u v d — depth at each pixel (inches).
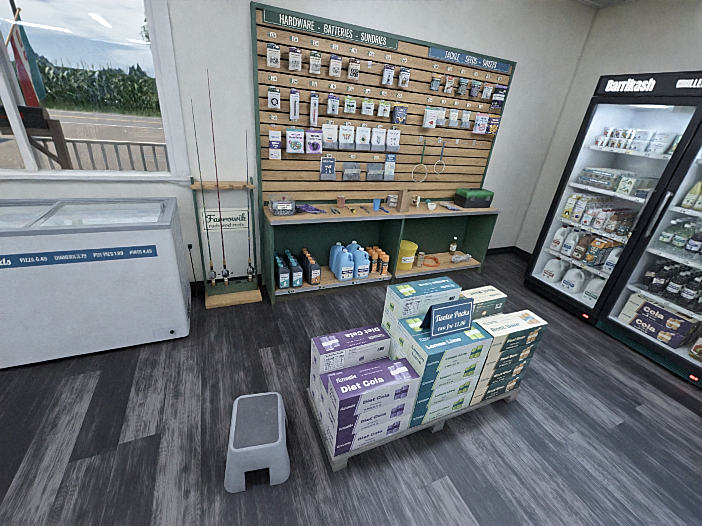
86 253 66.01
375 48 95.26
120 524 47.66
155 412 64.82
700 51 98.27
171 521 48.59
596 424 72.59
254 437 53.13
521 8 109.45
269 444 52.32
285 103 91.19
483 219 135.17
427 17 98.03
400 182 118.91
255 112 88.75
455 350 56.88
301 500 52.87
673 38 103.54
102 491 51.32
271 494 53.26
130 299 73.76
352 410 52.26
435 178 124.71
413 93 105.63
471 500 55.39
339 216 99.69
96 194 83.48
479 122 117.28
